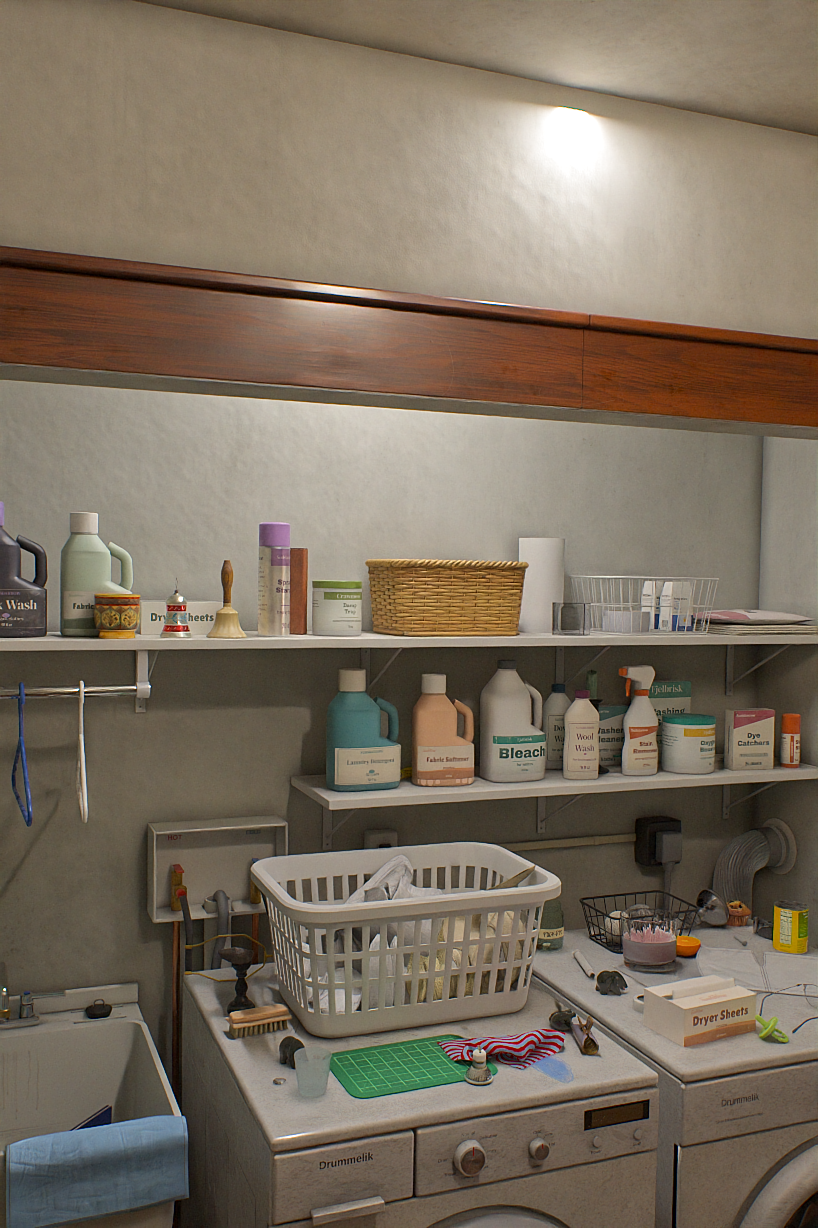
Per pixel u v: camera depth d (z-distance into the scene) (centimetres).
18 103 145.3
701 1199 195.1
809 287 192.8
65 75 147.3
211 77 154.2
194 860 253.3
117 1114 237.5
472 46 161.4
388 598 248.3
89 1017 239.9
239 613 255.3
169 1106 202.7
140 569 246.8
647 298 181.1
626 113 178.2
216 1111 204.1
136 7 150.2
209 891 254.9
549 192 173.8
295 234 159.4
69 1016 240.9
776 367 188.4
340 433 262.2
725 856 294.3
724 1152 196.5
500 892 208.4
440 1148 176.9
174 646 220.4
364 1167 172.3
